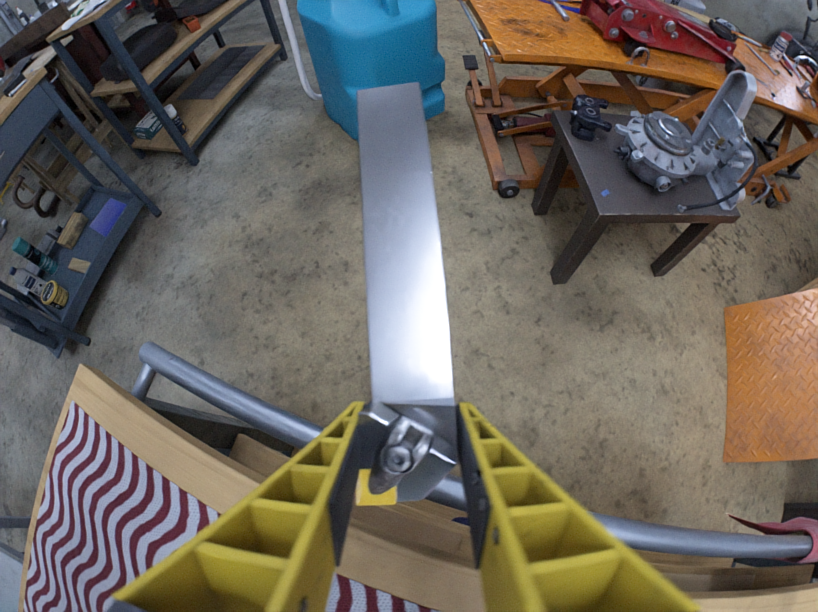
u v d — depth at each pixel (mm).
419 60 1146
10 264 1517
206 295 1219
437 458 99
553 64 814
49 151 1961
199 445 201
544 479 68
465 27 1776
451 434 102
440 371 107
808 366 599
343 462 83
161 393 1089
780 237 1024
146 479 186
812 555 112
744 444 719
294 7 2175
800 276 937
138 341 1180
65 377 1158
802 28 892
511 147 1333
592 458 865
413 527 361
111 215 1259
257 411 249
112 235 1201
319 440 93
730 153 576
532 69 1550
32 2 1823
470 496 82
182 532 171
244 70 1615
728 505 700
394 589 152
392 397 108
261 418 246
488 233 1187
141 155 1596
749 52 805
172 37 1151
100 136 1443
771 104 654
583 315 1035
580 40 788
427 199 117
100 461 192
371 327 113
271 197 1360
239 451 419
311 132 1489
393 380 109
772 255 1001
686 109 831
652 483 798
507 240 1168
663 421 865
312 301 1160
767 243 1025
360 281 1169
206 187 1440
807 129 786
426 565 156
